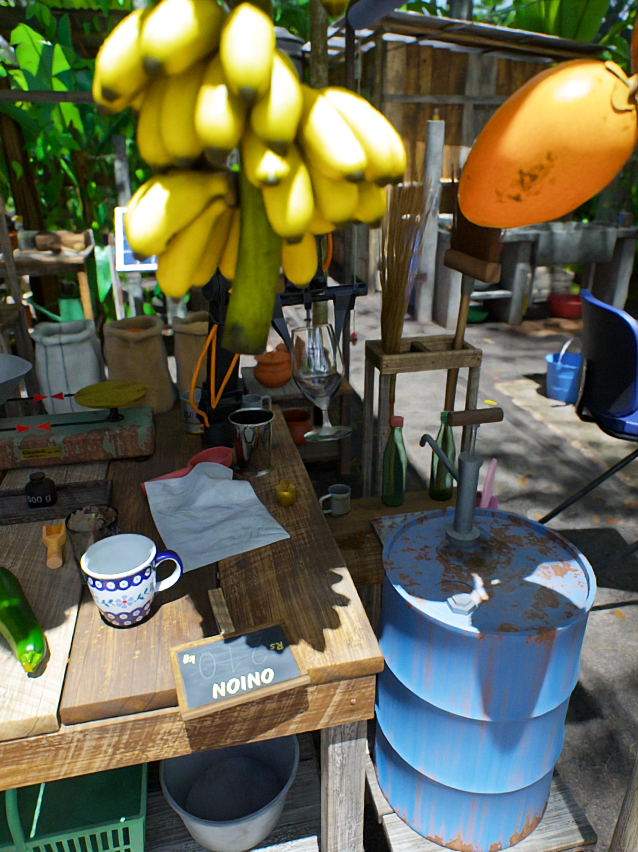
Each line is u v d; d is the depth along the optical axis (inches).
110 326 100.13
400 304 56.69
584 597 37.66
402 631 38.27
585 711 64.82
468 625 35.47
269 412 46.41
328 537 38.72
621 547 91.49
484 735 37.49
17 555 37.12
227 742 29.74
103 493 42.86
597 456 118.44
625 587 83.14
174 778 44.08
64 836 36.89
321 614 32.31
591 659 71.42
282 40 281.16
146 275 193.58
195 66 14.95
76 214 185.52
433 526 44.81
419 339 62.35
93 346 99.17
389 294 58.09
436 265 206.08
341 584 34.54
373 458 118.15
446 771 39.62
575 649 37.04
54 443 45.71
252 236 17.92
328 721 30.72
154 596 33.66
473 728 37.41
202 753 47.27
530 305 222.71
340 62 293.77
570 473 112.44
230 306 19.09
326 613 32.38
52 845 37.38
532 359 173.56
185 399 53.46
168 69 13.58
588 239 198.54
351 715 30.92
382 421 59.38
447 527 43.67
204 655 29.31
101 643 30.47
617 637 74.63
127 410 50.20
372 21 90.25
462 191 22.88
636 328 60.28
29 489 40.46
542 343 187.85
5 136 163.55
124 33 14.45
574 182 20.52
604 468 114.16
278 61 14.25
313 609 32.66
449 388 62.56
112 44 14.46
